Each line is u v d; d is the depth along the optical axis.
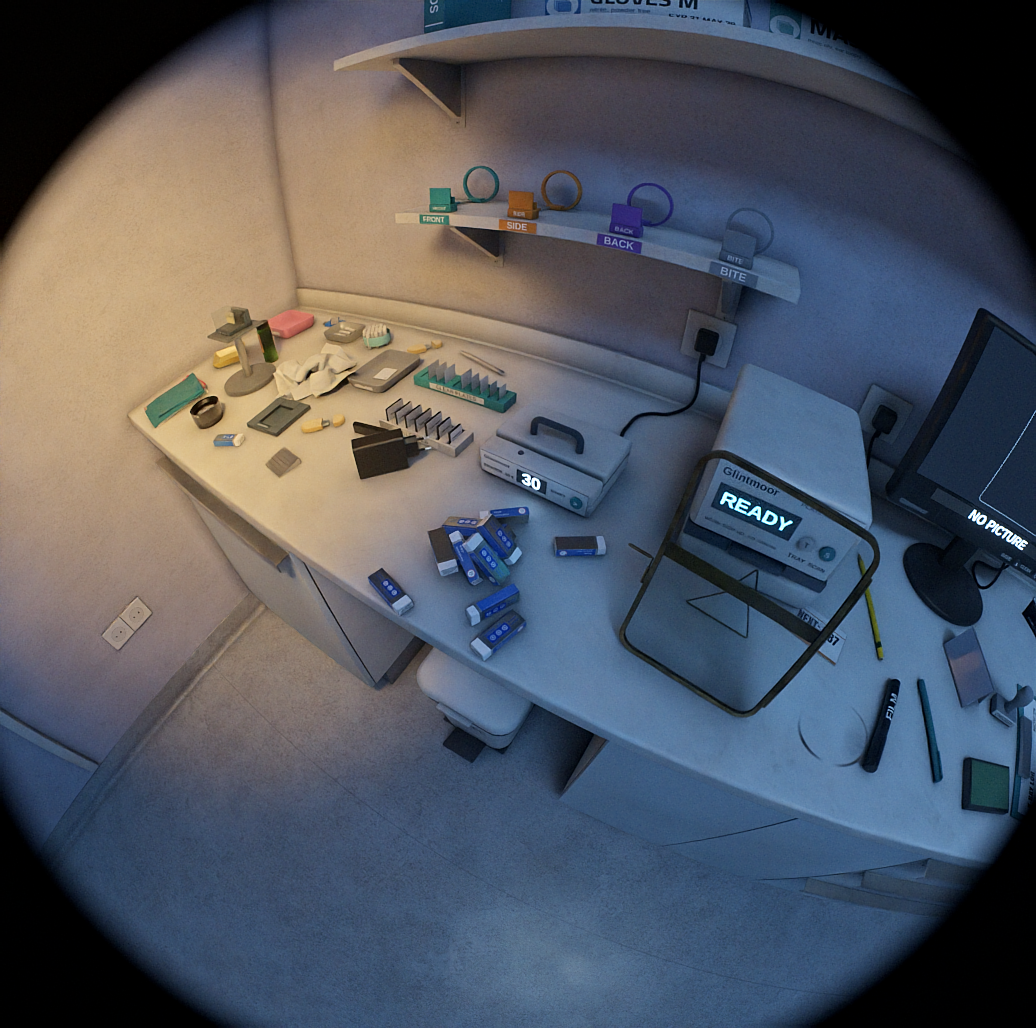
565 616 0.486
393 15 0.437
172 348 0.831
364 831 1.001
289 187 0.846
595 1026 0.623
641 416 0.738
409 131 0.634
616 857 0.973
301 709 1.232
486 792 1.104
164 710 1.136
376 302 0.976
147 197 0.569
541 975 0.742
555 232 0.526
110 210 0.509
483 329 0.886
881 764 0.343
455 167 0.661
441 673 0.983
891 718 0.364
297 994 0.626
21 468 0.557
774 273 0.450
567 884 0.925
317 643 1.214
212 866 0.844
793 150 0.391
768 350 0.626
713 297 0.620
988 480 0.364
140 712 1.040
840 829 0.317
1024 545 0.365
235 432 0.709
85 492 0.740
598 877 0.935
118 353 0.702
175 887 0.762
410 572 0.521
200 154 0.613
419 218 0.601
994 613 0.457
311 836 0.970
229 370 0.876
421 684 0.978
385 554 0.537
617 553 0.545
